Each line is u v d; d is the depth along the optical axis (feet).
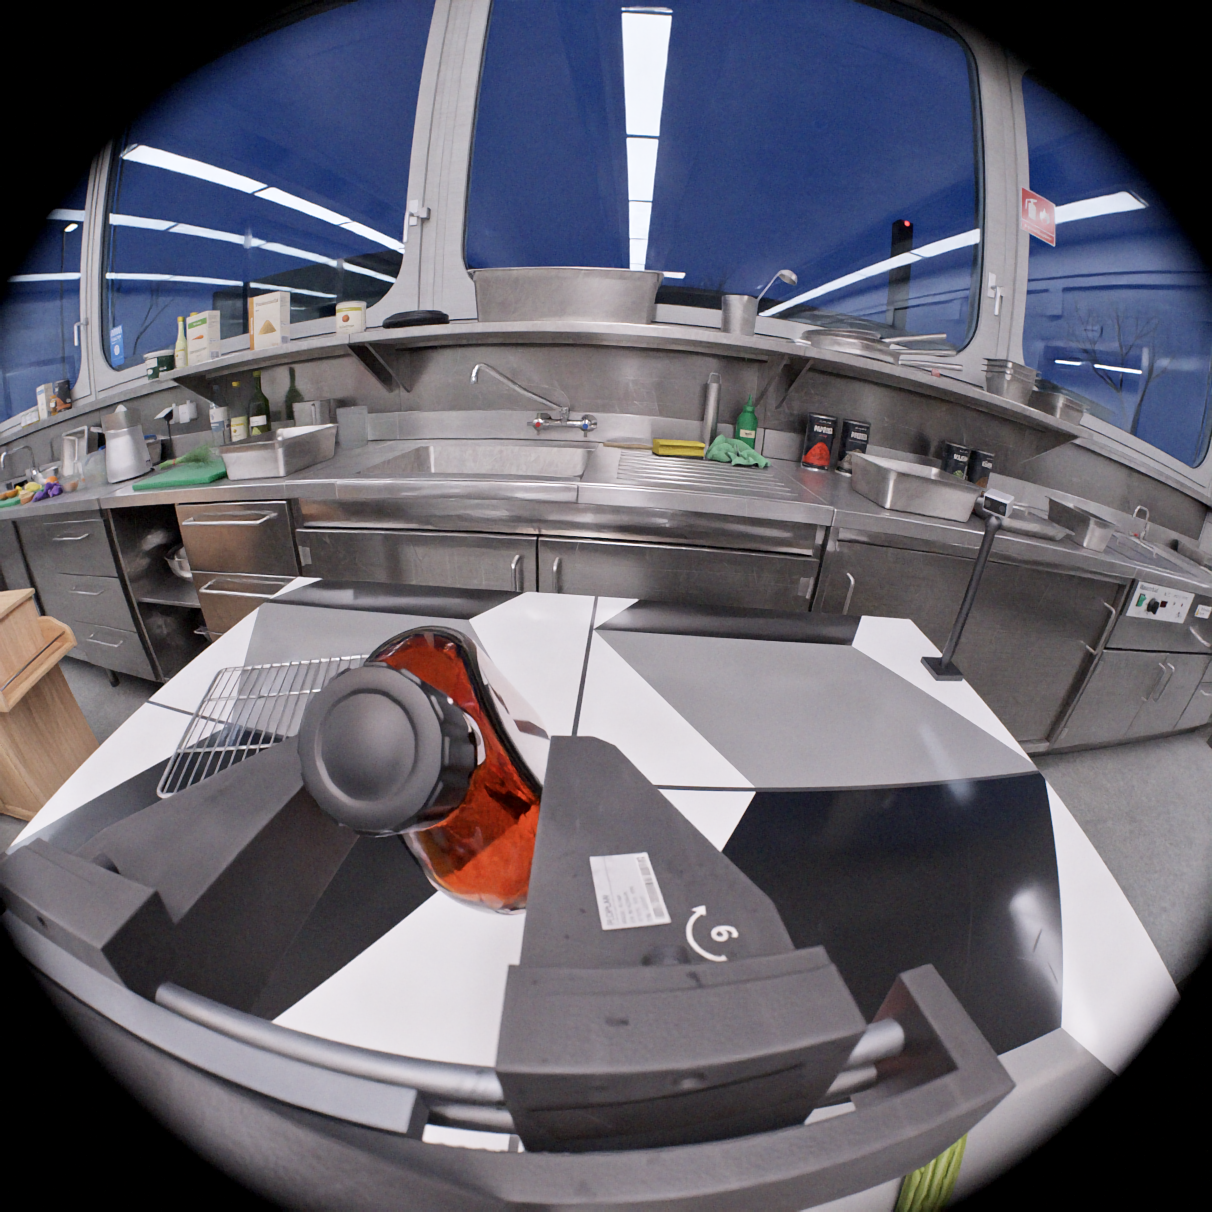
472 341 4.429
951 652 2.223
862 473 3.725
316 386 4.939
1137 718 4.108
